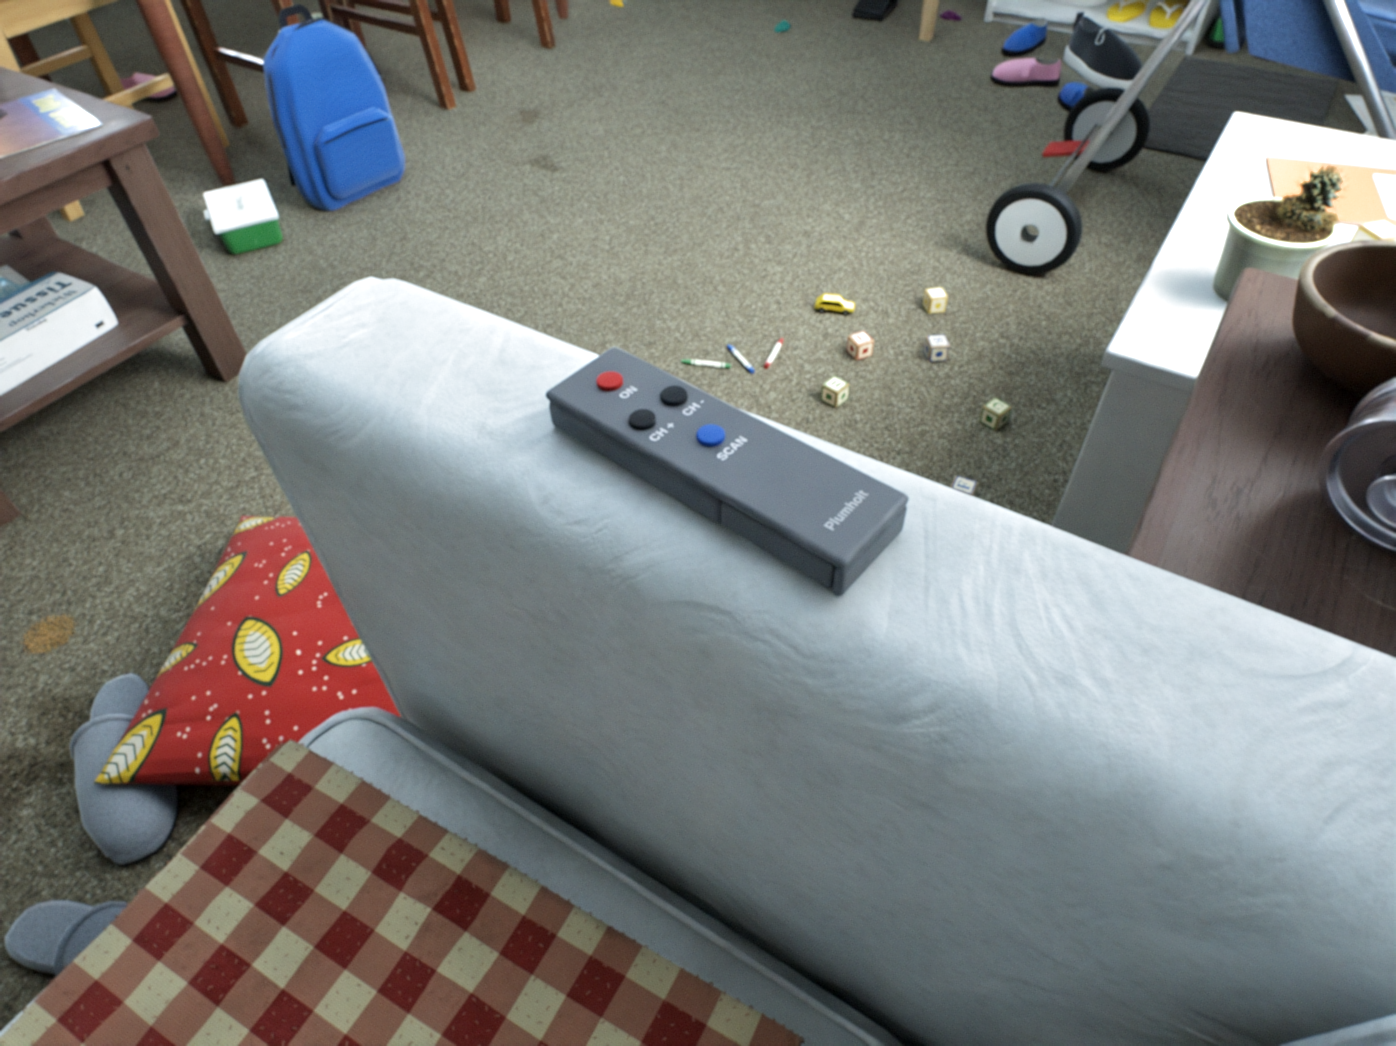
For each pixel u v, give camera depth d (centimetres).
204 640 106.5
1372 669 33.5
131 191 133.8
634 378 43.3
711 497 38.5
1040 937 38.0
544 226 194.6
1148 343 90.2
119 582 128.2
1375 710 32.3
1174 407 90.6
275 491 140.1
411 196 206.2
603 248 187.5
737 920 58.9
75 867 99.5
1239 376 61.1
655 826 56.3
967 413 147.5
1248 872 29.7
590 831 65.9
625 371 43.7
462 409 45.7
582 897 57.1
